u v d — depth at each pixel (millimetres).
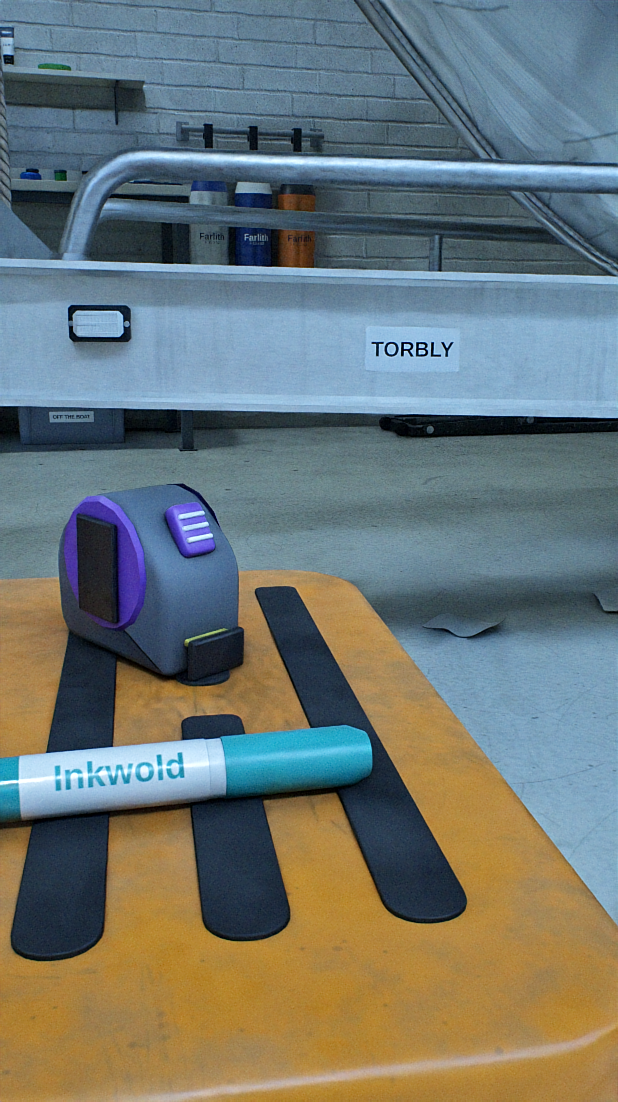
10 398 1111
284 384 1164
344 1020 216
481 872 273
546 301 1160
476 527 2449
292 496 2811
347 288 1142
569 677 1477
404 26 1391
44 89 3779
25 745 347
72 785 288
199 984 227
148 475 3120
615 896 936
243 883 264
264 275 1115
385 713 376
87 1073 201
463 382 1177
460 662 1534
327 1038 211
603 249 1546
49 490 2861
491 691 1421
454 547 2248
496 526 2462
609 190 1116
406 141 4141
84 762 292
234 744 303
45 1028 213
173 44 3846
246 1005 221
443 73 1416
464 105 1438
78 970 232
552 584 1962
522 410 1149
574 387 1186
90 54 3787
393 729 362
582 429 4226
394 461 3439
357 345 1158
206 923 247
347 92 4039
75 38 3762
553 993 226
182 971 232
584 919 253
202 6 3838
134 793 293
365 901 259
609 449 3764
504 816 302
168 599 394
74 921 247
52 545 2230
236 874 268
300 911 254
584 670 1506
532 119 1408
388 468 3295
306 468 3279
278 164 1081
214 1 3844
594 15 1271
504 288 1153
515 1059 210
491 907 257
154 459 3429
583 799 1116
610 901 928
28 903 254
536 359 1175
